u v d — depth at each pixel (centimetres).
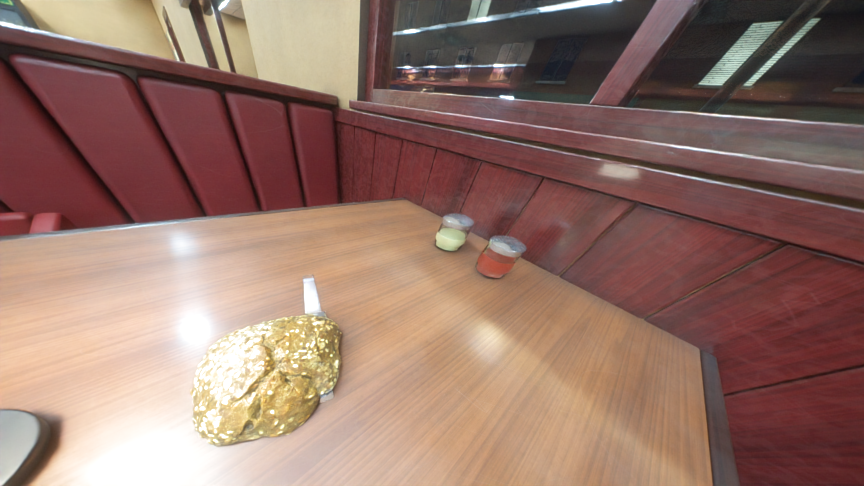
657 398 24.0
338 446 16.4
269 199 84.9
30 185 51.3
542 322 31.3
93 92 49.5
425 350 24.5
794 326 25.4
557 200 38.7
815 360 25.2
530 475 16.7
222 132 66.1
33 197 52.5
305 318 22.7
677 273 30.9
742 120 25.2
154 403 16.8
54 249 28.4
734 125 25.6
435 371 22.6
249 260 32.6
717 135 26.7
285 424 16.1
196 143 64.0
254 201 82.4
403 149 62.7
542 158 37.6
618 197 32.8
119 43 488.8
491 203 48.3
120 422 15.6
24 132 47.2
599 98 33.3
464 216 41.8
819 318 24.1
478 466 16.7
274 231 40.7
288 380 17.4
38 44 42.3
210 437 14.8
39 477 13.0
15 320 20.3
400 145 63.1
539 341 28.2
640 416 22.0
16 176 49.6
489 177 46.6
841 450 26.0
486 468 16.7
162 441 15.1
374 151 73.5
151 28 499.8
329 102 77.5
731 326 29.0
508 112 42.6
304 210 50.5
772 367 27.6
